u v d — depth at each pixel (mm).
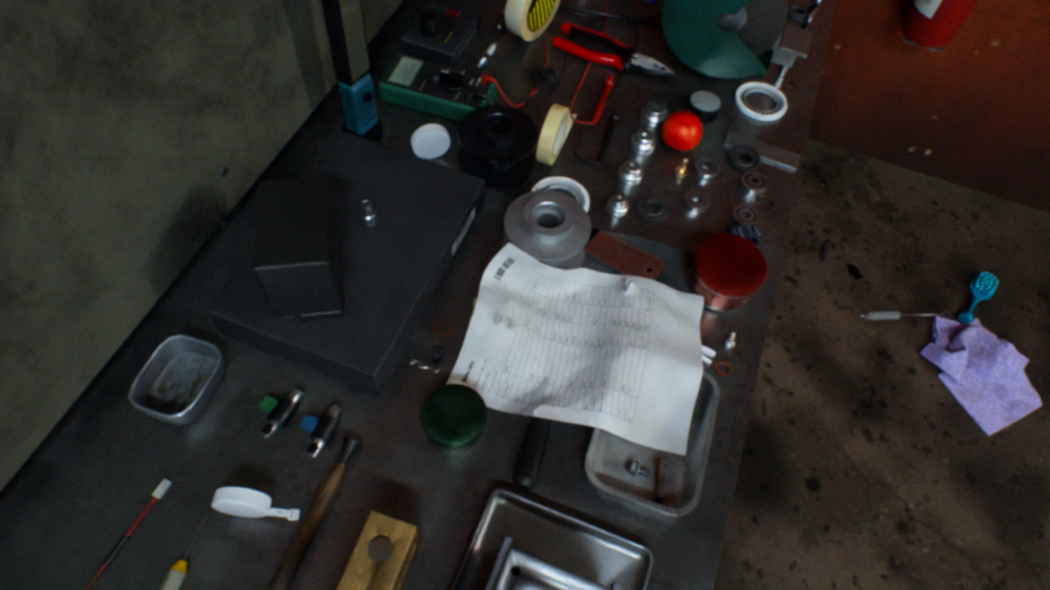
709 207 949
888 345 1921
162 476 696
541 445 721
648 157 993
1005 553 1628
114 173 646
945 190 2269
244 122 810
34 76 535
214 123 759
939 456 1751
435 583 661
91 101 594
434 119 1001
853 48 2057
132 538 662
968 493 1703
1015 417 1821
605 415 737
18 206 561
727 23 972
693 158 998
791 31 978
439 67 1012
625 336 800
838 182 2251
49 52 540
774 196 970
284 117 887
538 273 819
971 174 2242
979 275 2060
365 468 716
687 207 939
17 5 503
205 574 650
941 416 1813
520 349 783
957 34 1921
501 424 754
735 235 858
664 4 970
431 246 816
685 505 695
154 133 678
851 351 1901
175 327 788
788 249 2082
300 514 686
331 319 752
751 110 1062
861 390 1837
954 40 1937
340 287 743
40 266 602
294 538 659
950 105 2087
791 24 1194
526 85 1056
